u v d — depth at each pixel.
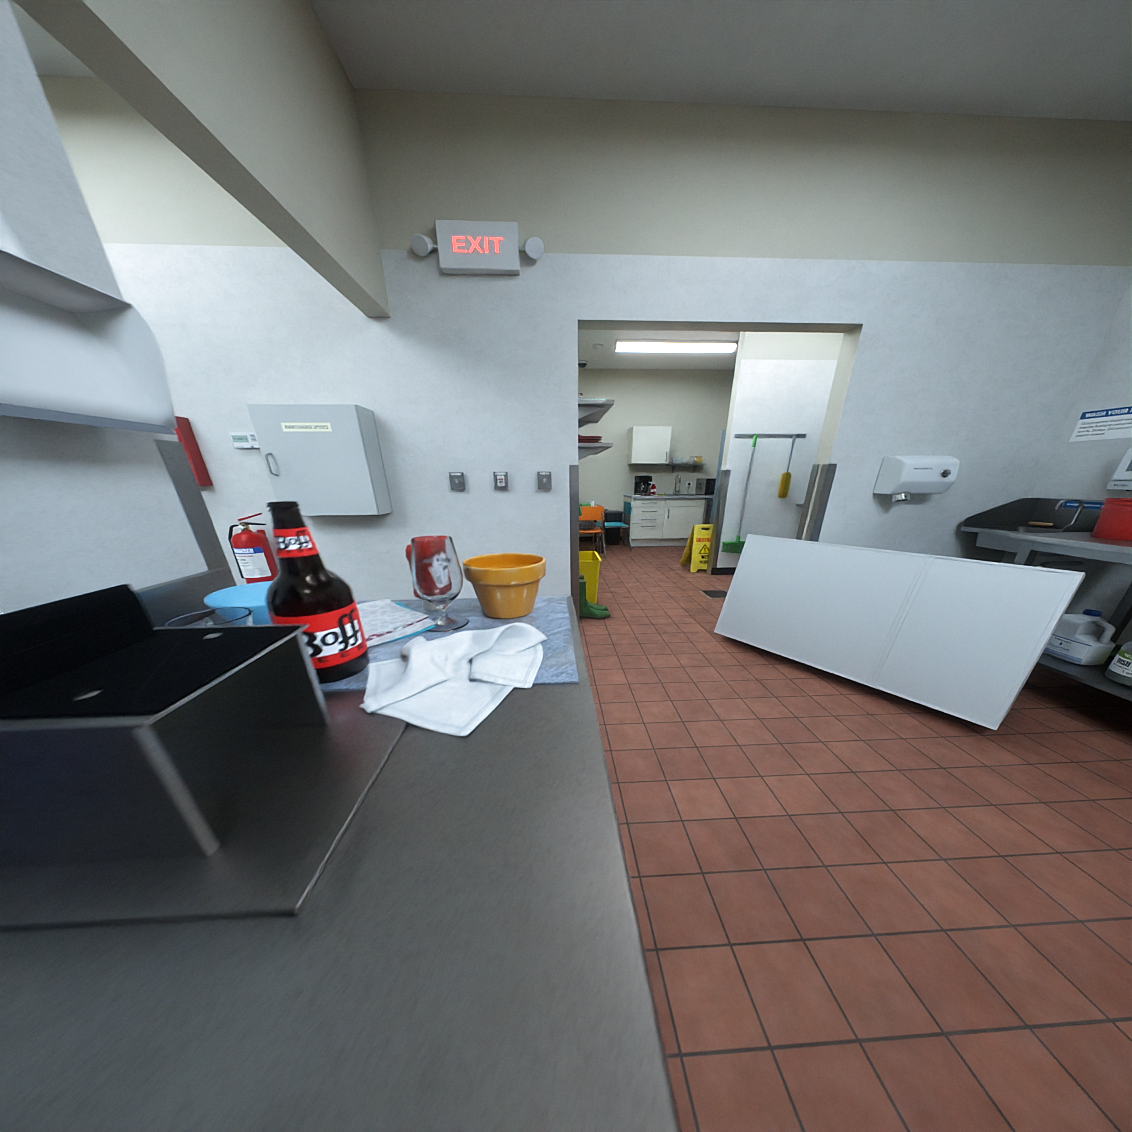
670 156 1.522
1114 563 1.848
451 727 0.385
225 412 1.788
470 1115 0.151
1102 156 1.592
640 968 0.196
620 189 1.553
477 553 2.121
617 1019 0.177
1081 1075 0.621
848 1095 0.602
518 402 1.836
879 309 1.763
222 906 0.221
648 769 1.278
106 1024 0.177
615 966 0.196
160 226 1.524
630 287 1.681
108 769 0.217
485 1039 0.171
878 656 1.642
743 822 1.080
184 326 1.652
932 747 1.374
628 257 1.639
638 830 1.057
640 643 2.252
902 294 1.745
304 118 1.100
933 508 2.157
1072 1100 0.596
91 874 0.239
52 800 0.224
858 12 1.184
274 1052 0.168
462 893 0.232
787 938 0.808
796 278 1.700
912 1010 0.698
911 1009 0.699
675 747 1.382
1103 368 1.863
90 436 0.557
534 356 1.765
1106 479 1.865
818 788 1.196
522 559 0.739
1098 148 1.581
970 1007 0.701
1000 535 2.004
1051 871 0.941
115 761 0.215
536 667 0.493
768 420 3.286
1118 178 1.623
